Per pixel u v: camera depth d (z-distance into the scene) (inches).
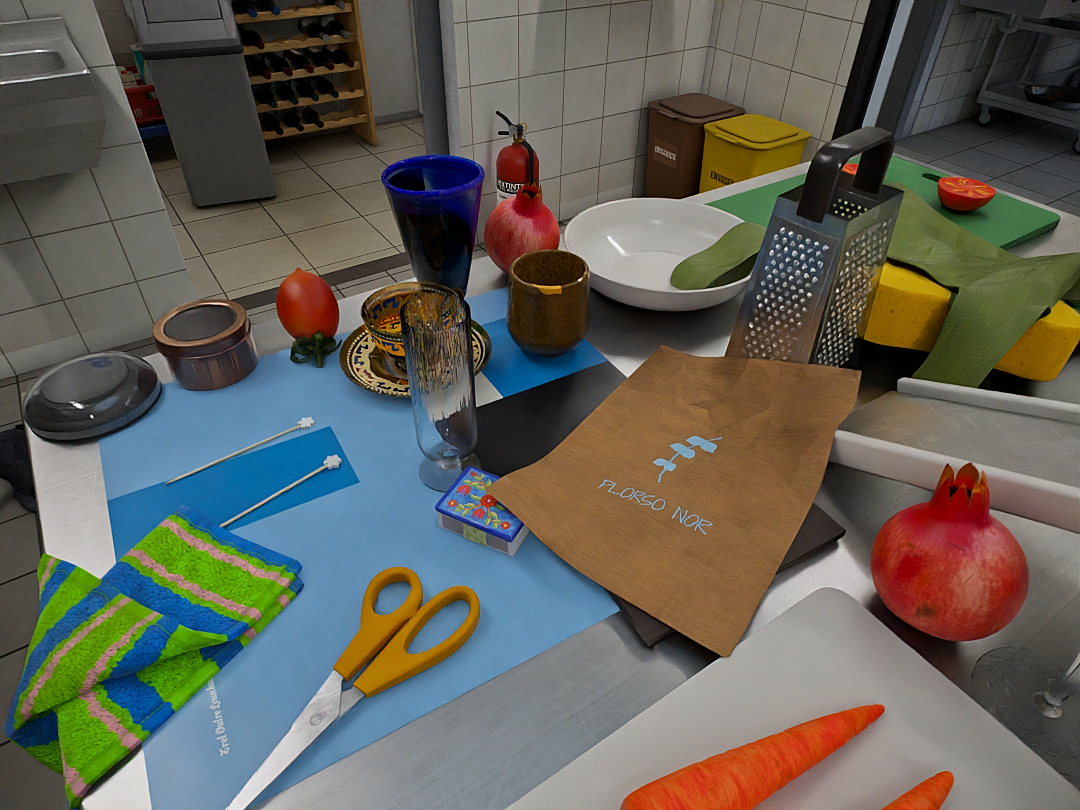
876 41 91.70
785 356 22.93
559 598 17.93
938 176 39.16
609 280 26.81
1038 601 18.08
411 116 155.19
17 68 63.83
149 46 101.36
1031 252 33.25
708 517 19.47
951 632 15.76
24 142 60.15
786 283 21.90
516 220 28.47
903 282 24.58
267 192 119.85
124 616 16.42
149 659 15.59
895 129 146.57
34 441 22.21
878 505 20.59
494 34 91.93
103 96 71.95
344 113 143.43
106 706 15.36
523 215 28.45
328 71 130.33
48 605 17.15
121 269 81.97
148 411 23.27
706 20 110.31
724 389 24.31
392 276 101.10
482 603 17.79
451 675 16.27
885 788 14.00
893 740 14.75
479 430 22.88
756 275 22.65
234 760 14.72
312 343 25.24
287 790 14.30
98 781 14.38
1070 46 169.53
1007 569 15.12
